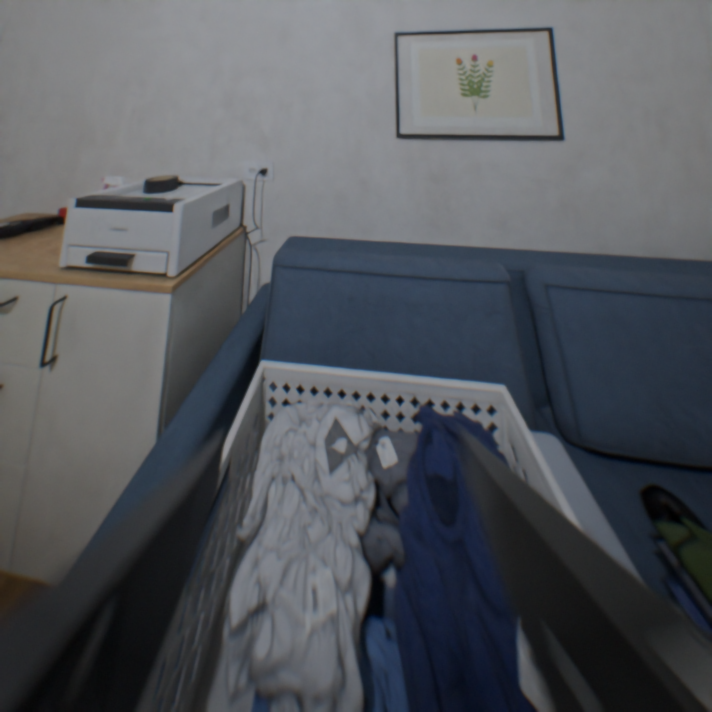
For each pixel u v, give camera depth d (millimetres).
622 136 973
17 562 624
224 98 1184
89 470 637
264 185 1103
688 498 525
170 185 951
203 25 1255
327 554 325
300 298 729
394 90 1099
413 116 1059
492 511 55
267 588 300
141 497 428
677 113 963
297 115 1132
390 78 1109
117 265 691
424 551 338
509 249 925
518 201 981
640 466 574
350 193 1056
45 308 712
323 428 455
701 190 918
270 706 247
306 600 292
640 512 505
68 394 670
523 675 270
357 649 278
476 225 985
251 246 977
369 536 360
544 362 665
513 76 1035
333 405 493
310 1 1208
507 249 925
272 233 1069
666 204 924
